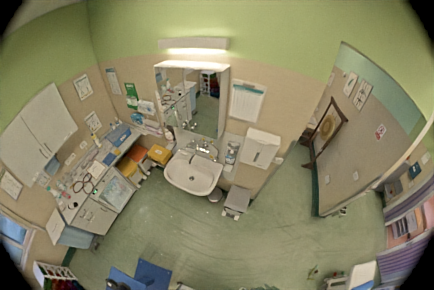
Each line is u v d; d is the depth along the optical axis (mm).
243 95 878
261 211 1903
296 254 1319
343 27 313
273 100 822
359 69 1211
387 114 678
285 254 1354
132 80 1183
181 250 1445
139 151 2113
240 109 966
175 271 1199
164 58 890
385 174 621
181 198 2037
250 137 974
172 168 1568
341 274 715
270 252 1413
